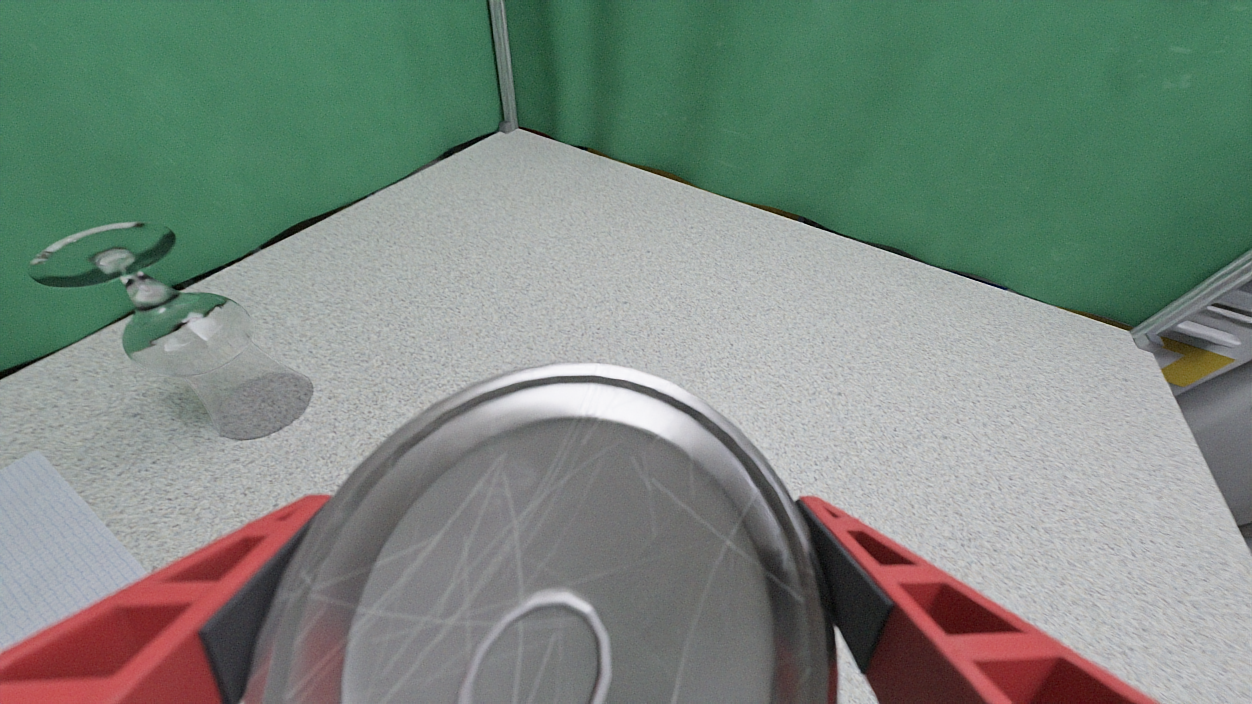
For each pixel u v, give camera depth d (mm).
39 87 371
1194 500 446
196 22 445
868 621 74
